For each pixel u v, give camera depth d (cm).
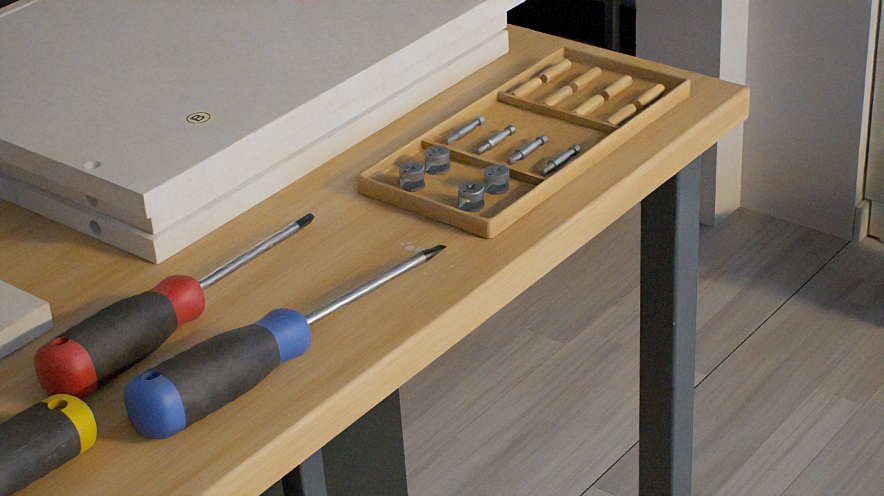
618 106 104.3
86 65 103.8
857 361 215.3
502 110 104.8
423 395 214.5
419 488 198.5
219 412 79.8
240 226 95.0
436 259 90.7
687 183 108.0
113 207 92.8
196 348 79.5
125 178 90.6
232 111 97.0
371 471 179.6
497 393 213.9
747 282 232.9
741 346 219.7
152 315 83.1
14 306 86.1
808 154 238.9
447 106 106.6
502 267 89.6
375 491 181.4
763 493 194.1
